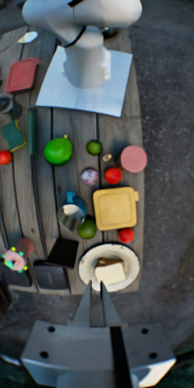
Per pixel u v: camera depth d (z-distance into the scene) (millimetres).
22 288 646
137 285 664
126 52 464
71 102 493
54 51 450
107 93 492
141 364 62
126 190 522
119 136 539
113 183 533
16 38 405
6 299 1368
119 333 95
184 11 845
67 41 237
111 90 490
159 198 1356
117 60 461
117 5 123
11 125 484
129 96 509
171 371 2425
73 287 650
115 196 524
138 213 595
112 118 525
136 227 605
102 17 155
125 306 1596
